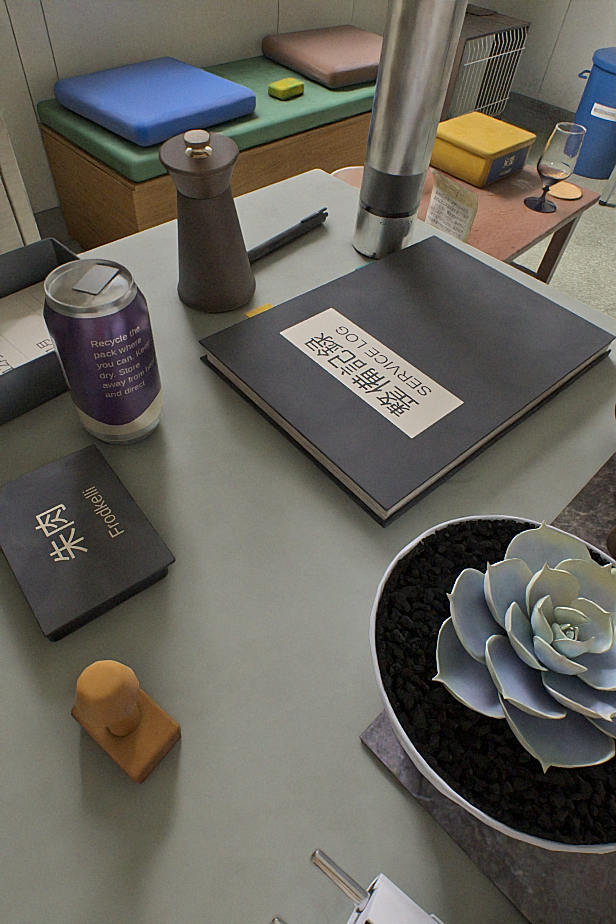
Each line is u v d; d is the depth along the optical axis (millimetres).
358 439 338
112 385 299
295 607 284
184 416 365
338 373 375
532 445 367
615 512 333
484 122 1496
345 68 1649
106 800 225
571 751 161
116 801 225
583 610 185
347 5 2019
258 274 477
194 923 203
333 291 437
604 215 2177
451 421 352
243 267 425
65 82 1410
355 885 194
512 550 198
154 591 285
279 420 360
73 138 1416
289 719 249
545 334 418
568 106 2565
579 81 2485
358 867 216
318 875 214
